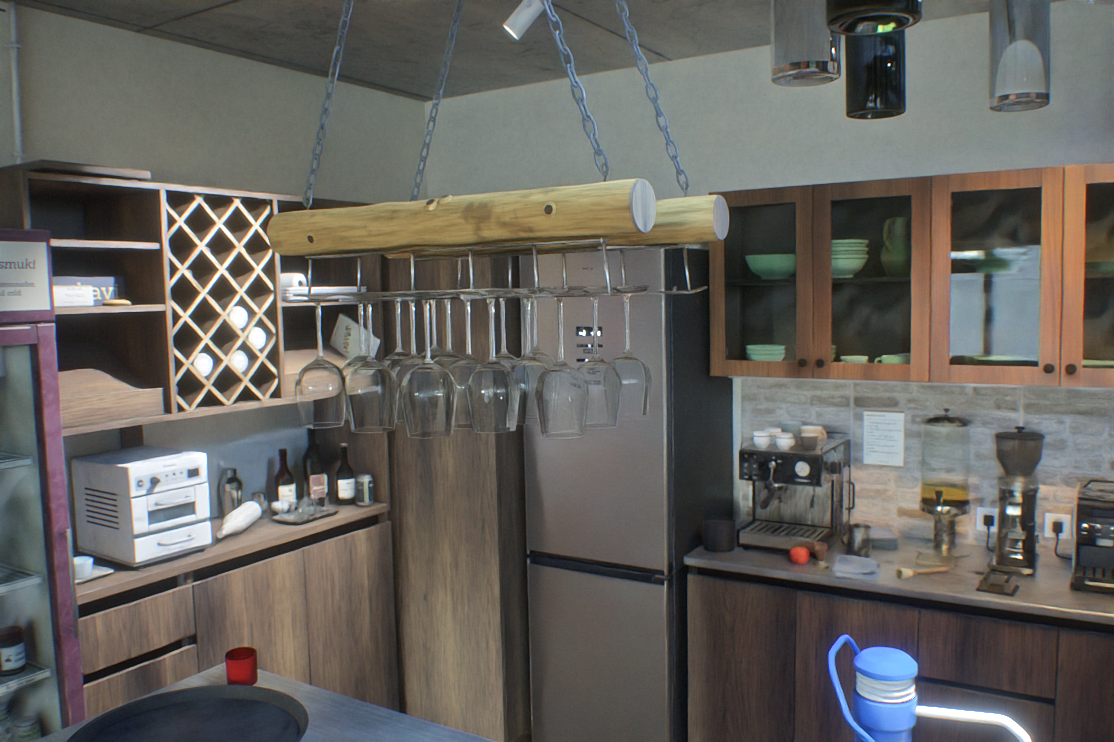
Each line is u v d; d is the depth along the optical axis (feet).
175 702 4.957
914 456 11.137
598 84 13.019
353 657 11.556
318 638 11.038
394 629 12.203
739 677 10.515
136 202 9.296
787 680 10.204
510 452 11.467
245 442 11.891
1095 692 8.536
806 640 10.047
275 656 10.471
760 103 11.791
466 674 11.769
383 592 12.003
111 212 9.546
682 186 4.478
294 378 10.754
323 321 12.368
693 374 11.103
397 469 12.091
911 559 10.307
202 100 11.163
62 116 9.663
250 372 10.168
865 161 11.155
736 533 10.872
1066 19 9.851
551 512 11.397
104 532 9.413
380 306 11.812
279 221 4.727
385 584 12.032
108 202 9.561
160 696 4.930
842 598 9.792
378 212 4.374
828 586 10.044
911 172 10.880
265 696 4.980
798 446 10.880
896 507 11.304
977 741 9.157
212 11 9.711
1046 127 10.062
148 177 9.168
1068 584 9.252
